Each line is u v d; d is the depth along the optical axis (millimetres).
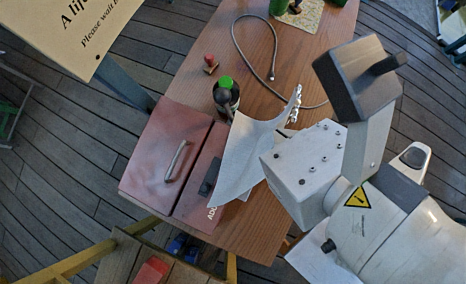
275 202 577
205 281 588
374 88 97
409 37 1655
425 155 142
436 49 1643
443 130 1476
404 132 1471
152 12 1668
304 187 177
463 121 1498
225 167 444
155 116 454
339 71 96
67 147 1448
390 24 1676
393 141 1459
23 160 1430
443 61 1618
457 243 76
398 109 1510
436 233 89
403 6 1737
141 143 443
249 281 1285
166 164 435
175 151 440
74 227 1335
